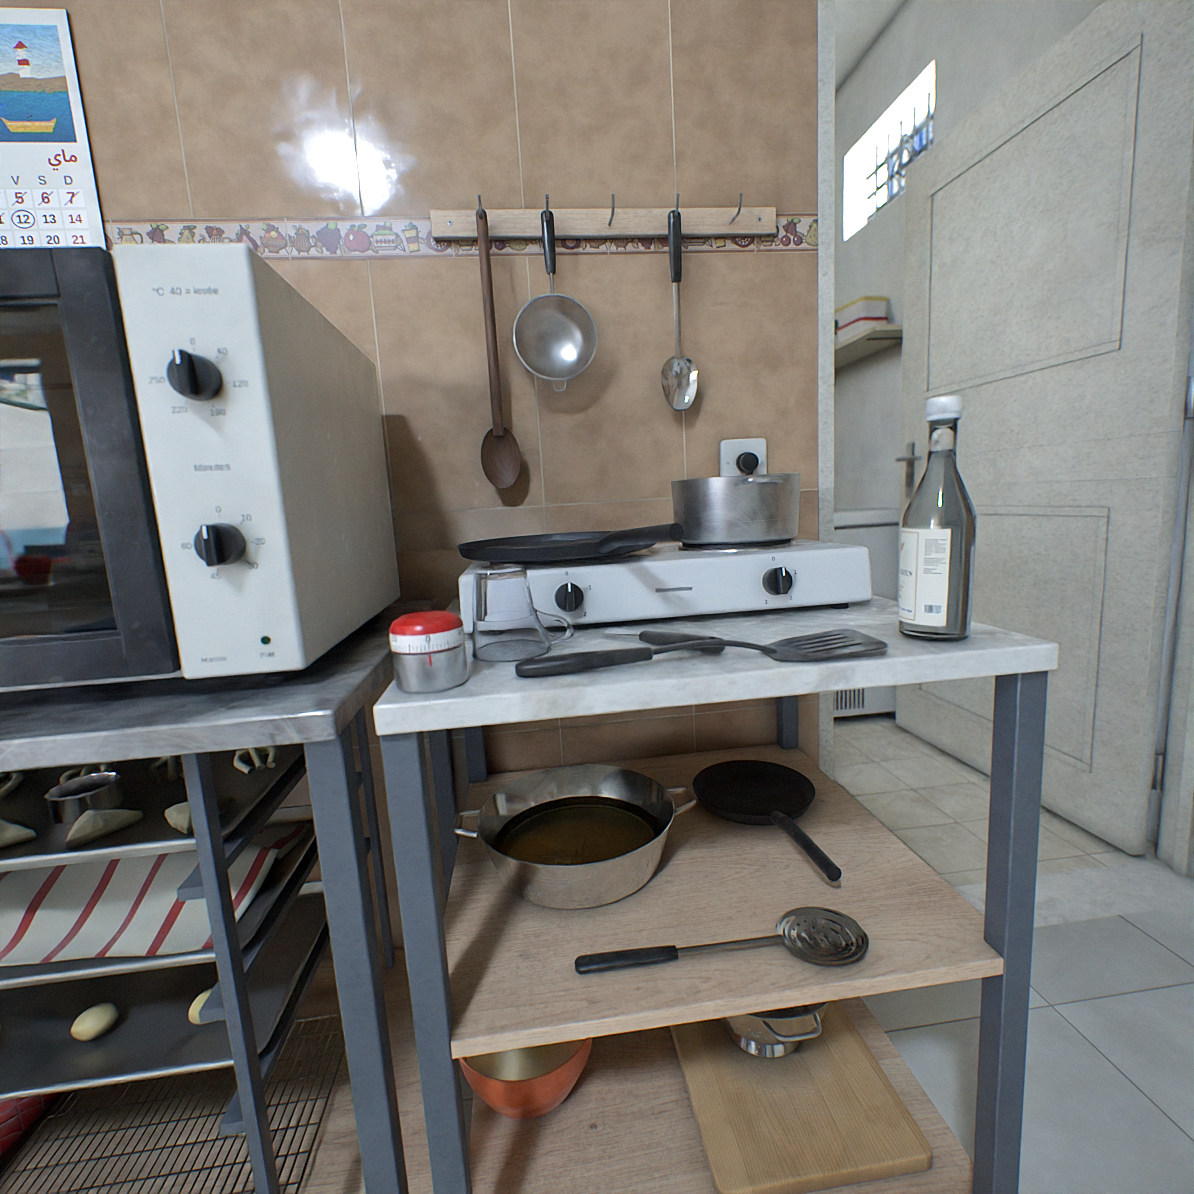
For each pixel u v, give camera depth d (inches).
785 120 38.98
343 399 27.92
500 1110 30.42
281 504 20.02
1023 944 23.46
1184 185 49.67
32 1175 29.67
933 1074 38.44
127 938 24.58
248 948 24.21
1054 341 62.21
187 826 23.69
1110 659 59.04
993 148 67.41
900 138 96.65
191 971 29.51
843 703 94.18
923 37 84.63
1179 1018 41.32
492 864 31.72
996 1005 24.11
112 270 18.66
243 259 18.81
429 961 20.68
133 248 18.42
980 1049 25.23
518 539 36.81
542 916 27.51
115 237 35.59
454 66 36.36
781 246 40.07
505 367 39.18
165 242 35.93
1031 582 67.26
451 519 40.17
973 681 76.98
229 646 20.43
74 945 24.65
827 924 25.78
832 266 40.66
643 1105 31.33
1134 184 53.44
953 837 63.68
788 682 20.30
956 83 79.25
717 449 41.55
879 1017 42.77
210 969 29.57
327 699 19.80
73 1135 31.52
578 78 37.23
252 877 27.62
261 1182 22.46
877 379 101.38
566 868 26.44
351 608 26.72
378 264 37.44
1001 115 66.28
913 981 23.21
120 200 35.37
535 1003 22.75
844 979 23.01
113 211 35.41
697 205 39.10
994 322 69.39
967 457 75.00
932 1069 38.77
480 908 28.30
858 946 24.19
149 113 34.91
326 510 24.34
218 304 18.91
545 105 37.24
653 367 40.26
